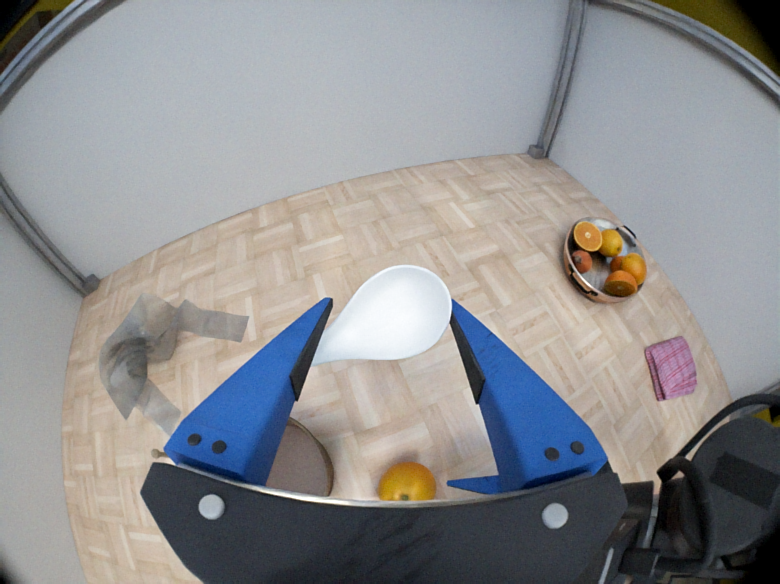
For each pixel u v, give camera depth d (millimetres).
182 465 52
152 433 296
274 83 374
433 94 491
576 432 56
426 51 398
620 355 334
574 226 461
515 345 366
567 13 302
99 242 427
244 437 61
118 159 328
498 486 164
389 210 545
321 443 305
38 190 231
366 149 567
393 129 543
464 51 409
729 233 205
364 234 507
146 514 216
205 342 390
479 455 285
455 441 298
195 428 61
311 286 443
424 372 354
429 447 297
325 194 590
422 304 156
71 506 168
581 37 337
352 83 426
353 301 157
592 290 371
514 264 452
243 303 430
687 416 235
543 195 579
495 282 432
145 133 326
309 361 113
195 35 233
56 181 256
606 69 343
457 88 489
